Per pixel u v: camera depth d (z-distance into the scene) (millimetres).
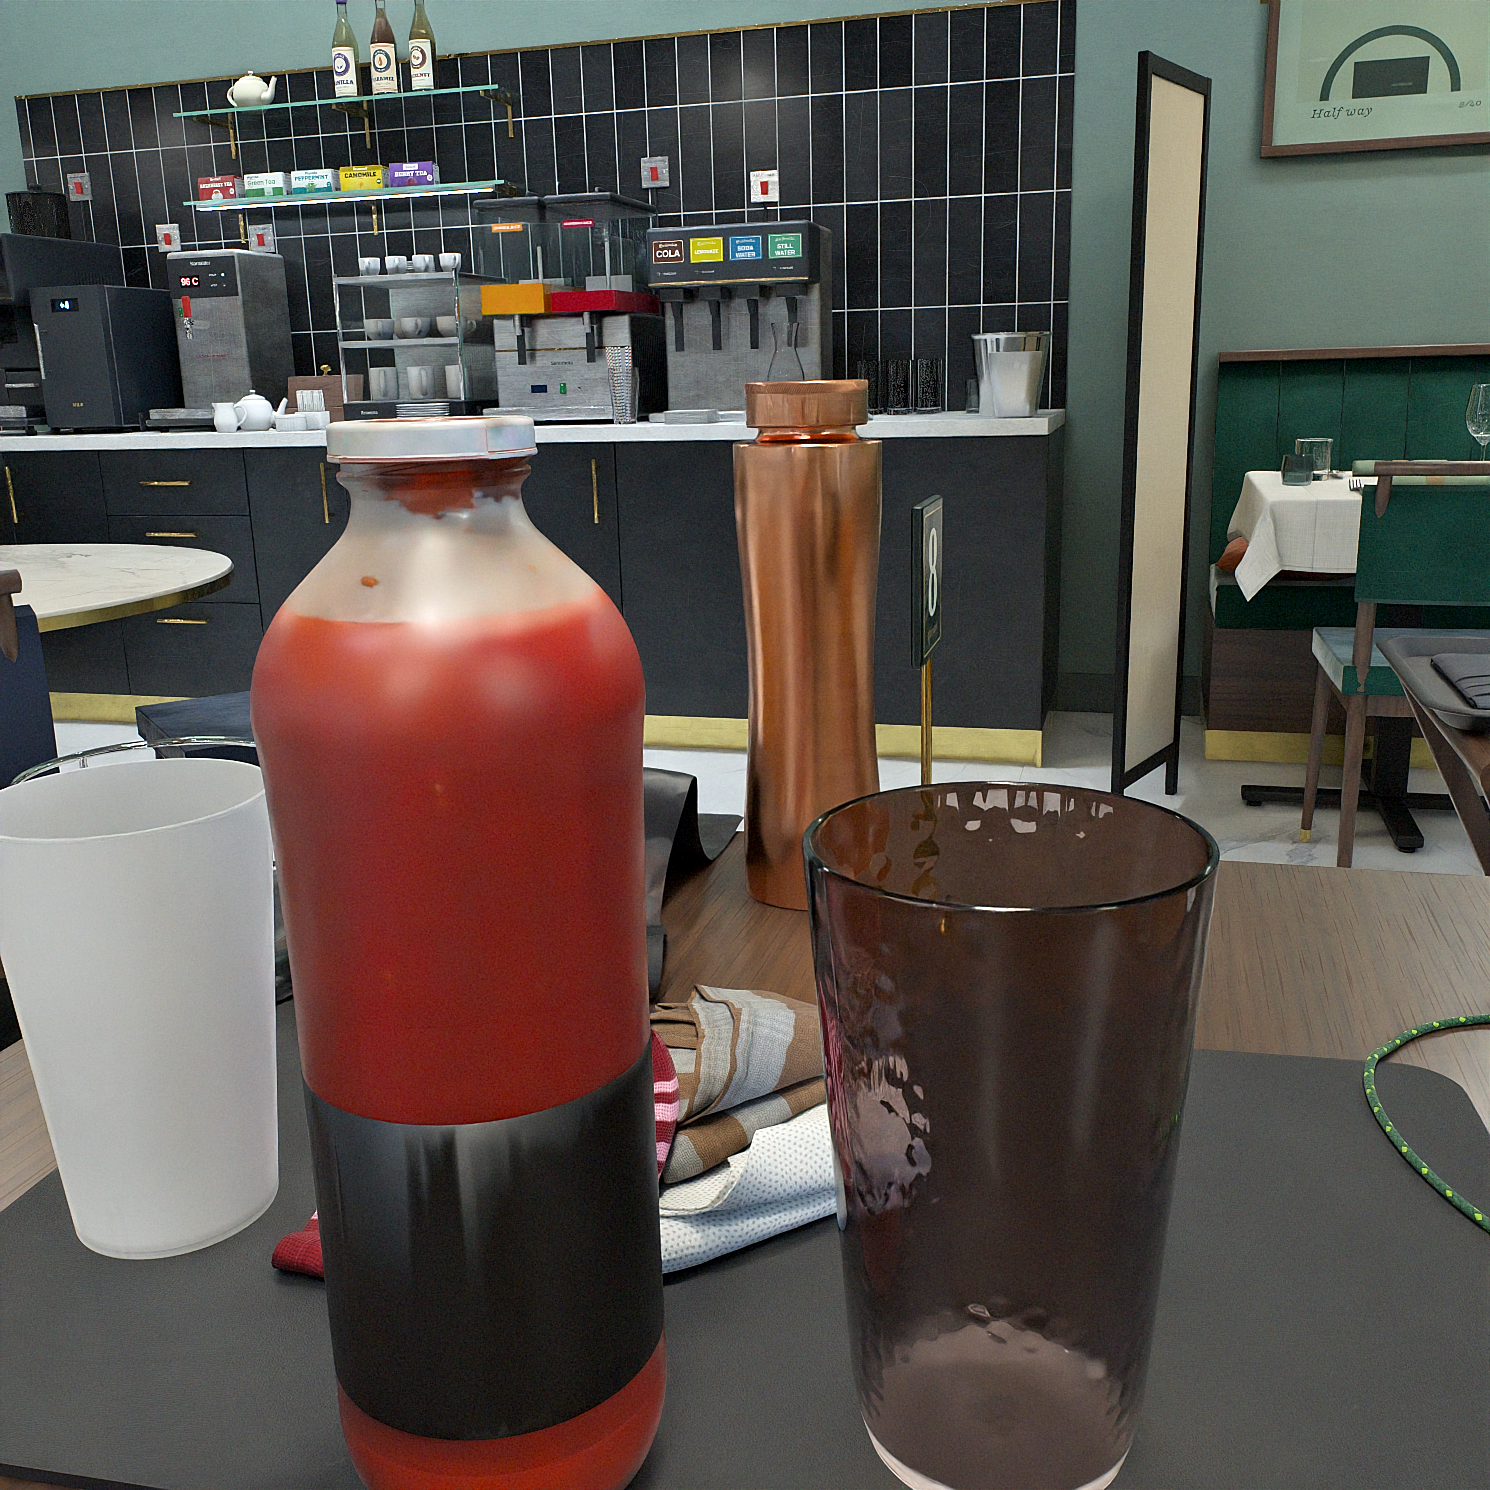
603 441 3837
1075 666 4336
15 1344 421
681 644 3943
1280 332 3961
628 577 3937
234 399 4497
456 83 4410
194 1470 369
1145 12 3861
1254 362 3965
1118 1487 355
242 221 4709
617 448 3856
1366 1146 505
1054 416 3722
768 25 4121
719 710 3960
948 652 3746
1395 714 2658
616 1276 331
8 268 4331
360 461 291
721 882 799
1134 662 3180
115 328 4393
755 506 712
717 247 3886
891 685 3810
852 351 4283
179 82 4653
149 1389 400
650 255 3941
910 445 3643
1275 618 3629
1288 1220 463
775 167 4214
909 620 3754
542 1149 311
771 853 753
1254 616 3643
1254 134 3861
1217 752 3791
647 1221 342
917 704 3803
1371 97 3754
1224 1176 489
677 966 687
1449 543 2486
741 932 726
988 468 3605
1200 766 3740
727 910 757
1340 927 711
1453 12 3660
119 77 4716
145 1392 399
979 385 3781
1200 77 3062
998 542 3643
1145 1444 369
